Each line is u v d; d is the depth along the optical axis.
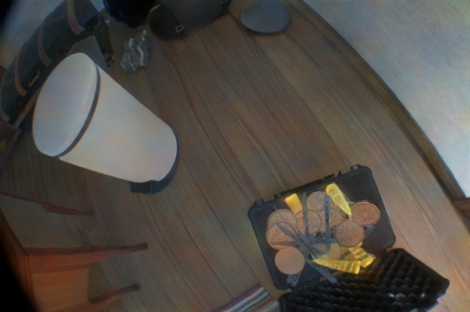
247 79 1.121
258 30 1.153
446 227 0.906
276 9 1.169
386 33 0.812
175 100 1.090
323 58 1.147
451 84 0.669
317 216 0.771
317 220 0.773
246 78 1.117
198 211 0.945
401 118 1.028
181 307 0.815
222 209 0.949
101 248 0.582
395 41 0.797
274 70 1.128
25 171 0.971
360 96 1.088
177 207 0.948
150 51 1.185
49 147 0.405
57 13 0.731
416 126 0.963
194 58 1.158
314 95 1.089
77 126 0.433
